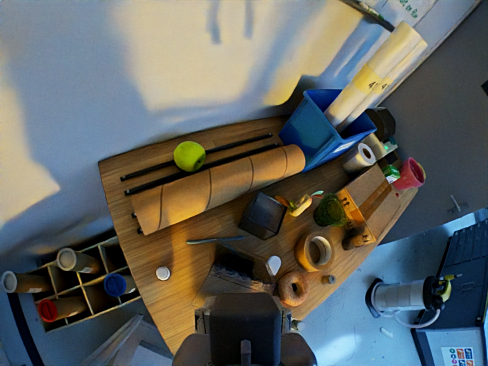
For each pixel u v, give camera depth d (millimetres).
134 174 468
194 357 57
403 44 294
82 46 209
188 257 445
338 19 390
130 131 441
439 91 804
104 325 914
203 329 99
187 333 373
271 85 555
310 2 320
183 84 403
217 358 51
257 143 647
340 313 1422
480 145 679
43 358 644
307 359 57
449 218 943
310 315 1348
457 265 1766
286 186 614
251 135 653
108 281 589
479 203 745
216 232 490
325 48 486
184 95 435
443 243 2412
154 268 410
